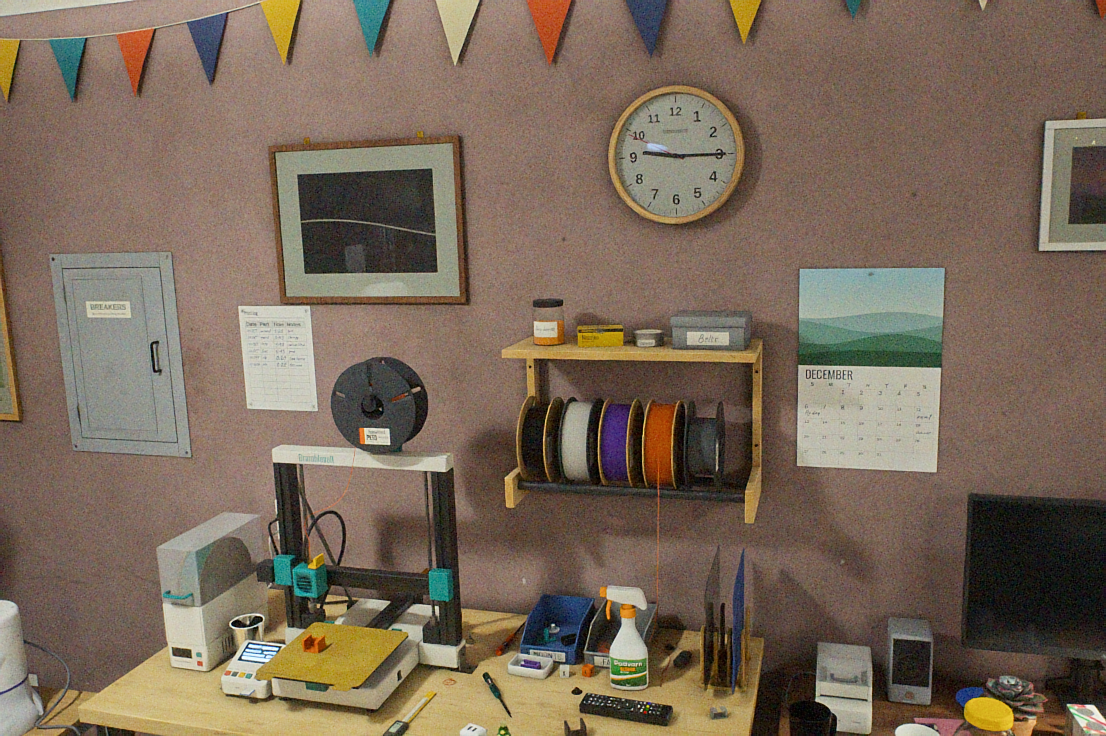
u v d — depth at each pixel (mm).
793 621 2187
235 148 2382
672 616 2270
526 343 2127
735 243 2074
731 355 1905
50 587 2819
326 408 2439
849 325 2033
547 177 2168
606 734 1818
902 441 2044
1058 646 1831
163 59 2396
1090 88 1830
